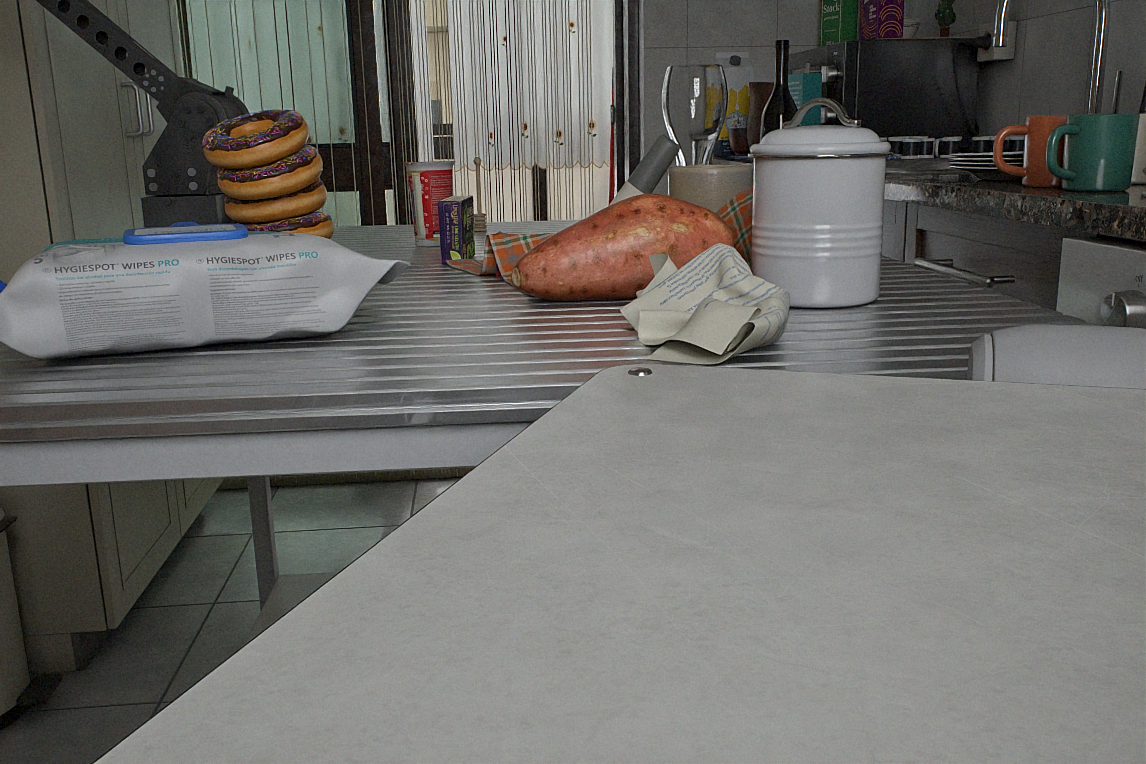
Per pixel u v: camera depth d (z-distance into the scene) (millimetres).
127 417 597
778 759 186
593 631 235
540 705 205
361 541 2550
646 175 1320
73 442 604
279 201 1015
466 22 3879
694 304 748
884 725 196
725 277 735
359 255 747
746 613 242
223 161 981
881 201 833
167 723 202
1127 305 896
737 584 258
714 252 748
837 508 307
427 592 257
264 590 1797
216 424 597
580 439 381
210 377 644
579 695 209
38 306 671
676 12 2757
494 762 187
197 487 2526
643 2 2743
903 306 837
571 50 3972
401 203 2938
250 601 2238
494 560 275
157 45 2359
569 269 862
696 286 752
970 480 328
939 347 689
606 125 4045
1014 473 334
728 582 259
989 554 272
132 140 2158
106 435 594
